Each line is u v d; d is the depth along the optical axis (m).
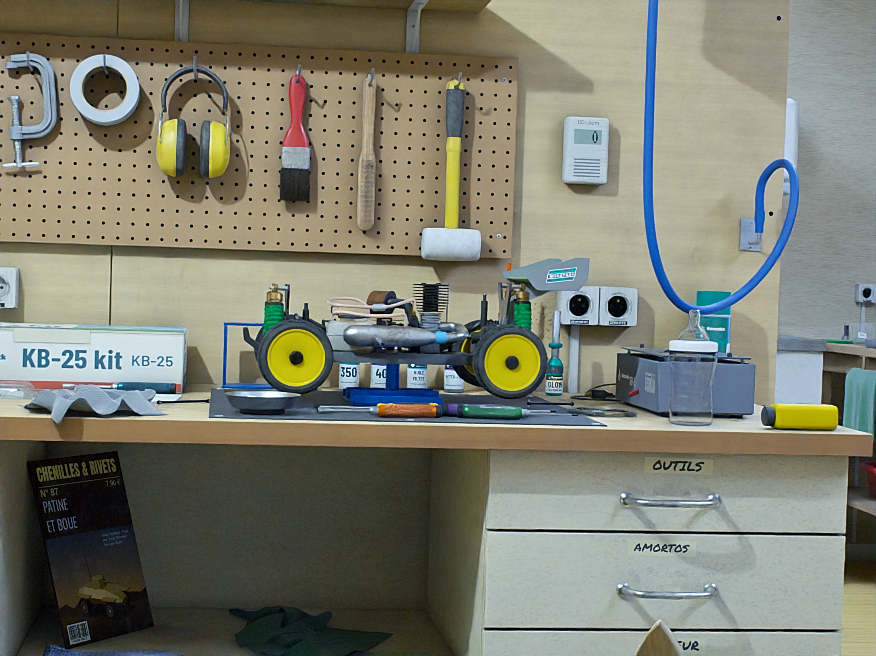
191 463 2.883
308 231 2.926
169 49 2.884
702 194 3.038
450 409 2.384
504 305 2.614
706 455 2.354
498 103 2.960
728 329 2.963
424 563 2.941
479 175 2.961
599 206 3.014
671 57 3.021
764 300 3.060
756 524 2.368
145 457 2.872
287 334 2.441
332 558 2.920
